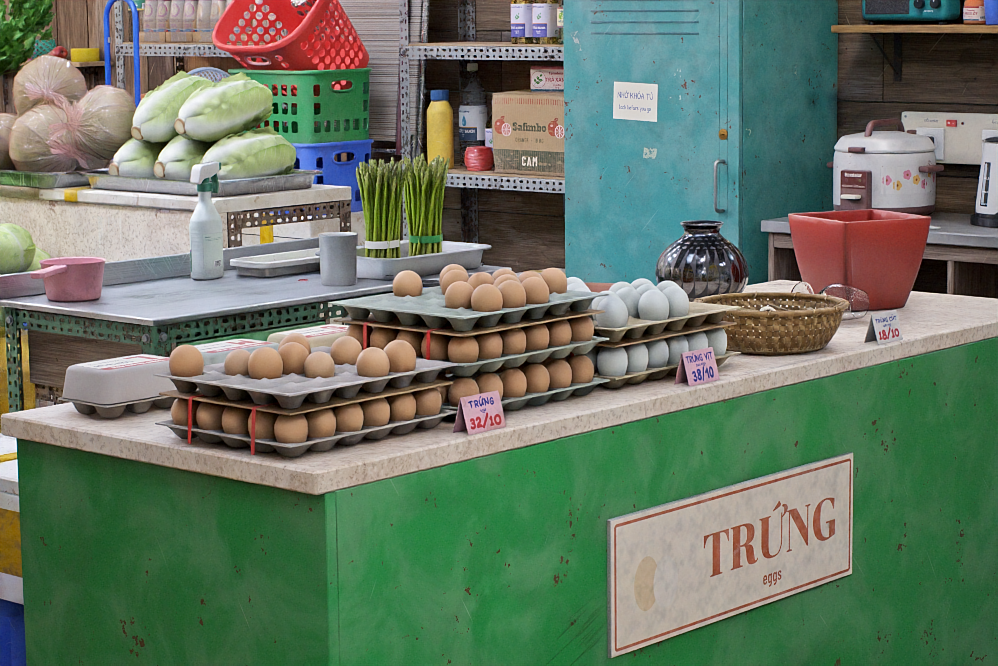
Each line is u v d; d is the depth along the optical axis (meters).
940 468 3.932
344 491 2.859
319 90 7.017
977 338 3.987
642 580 3.320
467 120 7.161
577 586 3.220
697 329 3.485
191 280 5.079
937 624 3.971
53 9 8.632
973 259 5.663
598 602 3.259
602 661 3.278
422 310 3.168
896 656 3.879
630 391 3.360
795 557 3.611
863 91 6.338
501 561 3.094
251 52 6.916
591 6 6.338
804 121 6.280
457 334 3.098
